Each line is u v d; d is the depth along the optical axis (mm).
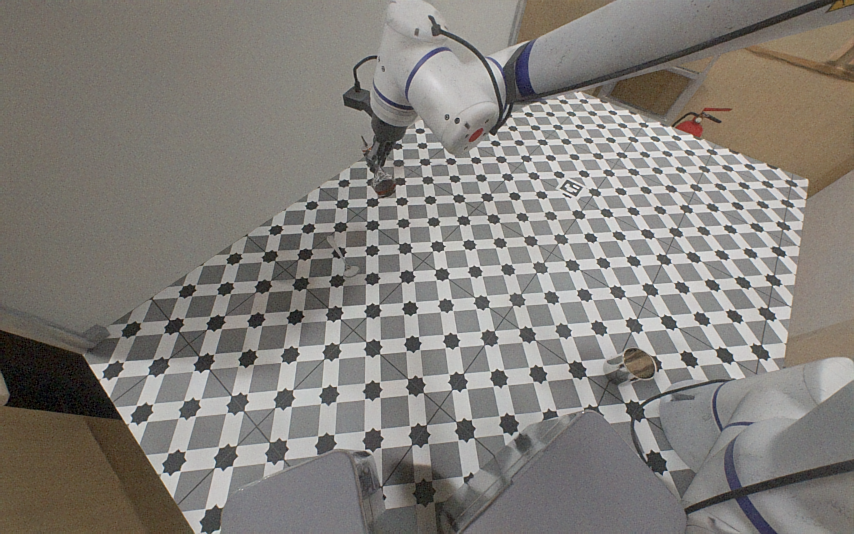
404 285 791
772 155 1664
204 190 703
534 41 436
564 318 756
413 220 915
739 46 286
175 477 554
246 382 647
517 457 446
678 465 593
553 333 734
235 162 723
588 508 359
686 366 701
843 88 1376
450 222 916
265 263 812
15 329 549
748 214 982
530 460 383
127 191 589
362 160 1058
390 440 598
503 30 1320
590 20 362
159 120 567
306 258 826
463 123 429
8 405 740
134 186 594
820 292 1238
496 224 918
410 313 748
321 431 603
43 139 469
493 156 1096
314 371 665
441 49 443
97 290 644
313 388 646
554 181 1035
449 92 431
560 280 817
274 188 850
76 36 440
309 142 856
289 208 923
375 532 397
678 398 646
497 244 877
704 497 393
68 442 622
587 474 377
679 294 807
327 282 787
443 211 940
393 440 599
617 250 881
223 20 559
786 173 1105
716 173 1090
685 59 318
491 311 759
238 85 638
